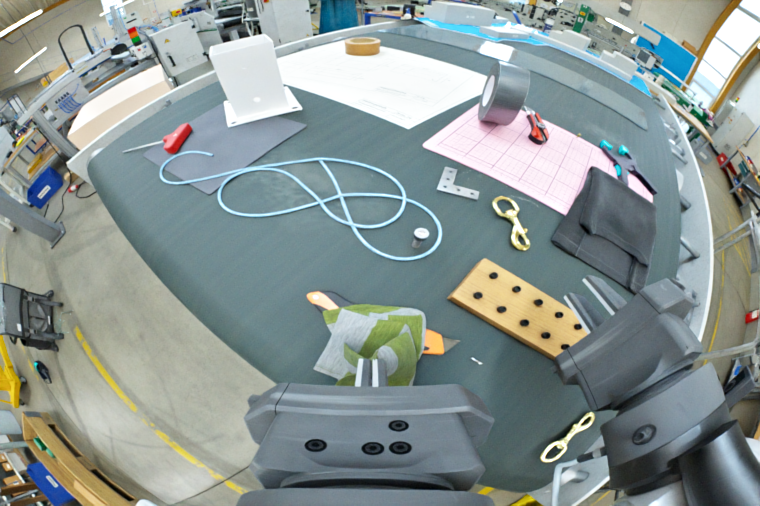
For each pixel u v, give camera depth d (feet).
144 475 1.943
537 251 1.105
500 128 1.488
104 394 2.783
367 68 1.883
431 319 0.977
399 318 0.877
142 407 2.798
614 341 0.407
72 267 3.887
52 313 3.374
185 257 1.089
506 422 0.774
